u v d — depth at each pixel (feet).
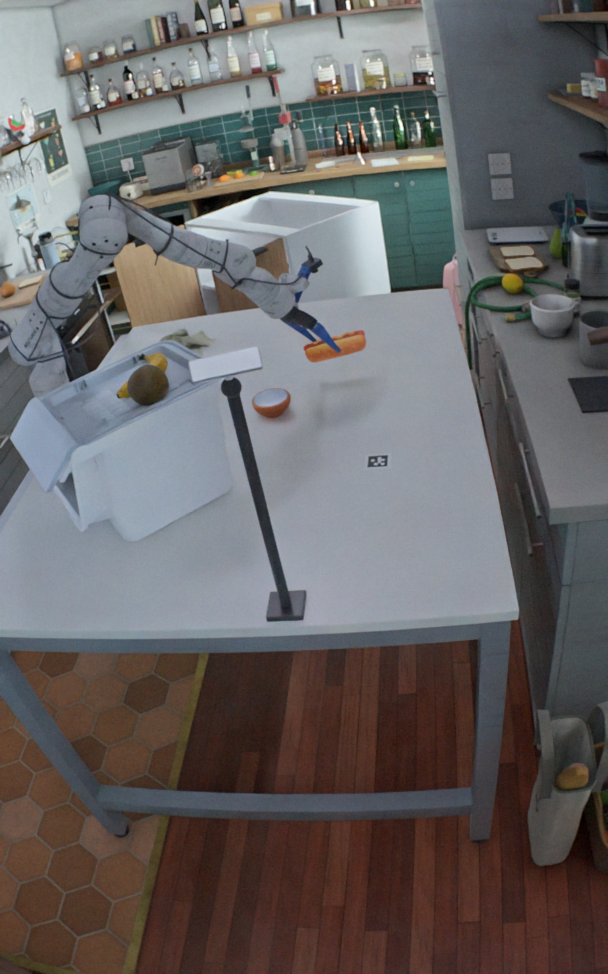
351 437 4.985
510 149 7.676
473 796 4.636
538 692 5.393
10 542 4.660
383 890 4.928
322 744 6.259
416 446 4.759
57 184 13.402
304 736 6.368
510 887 4.707
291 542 4.177
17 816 5.933
